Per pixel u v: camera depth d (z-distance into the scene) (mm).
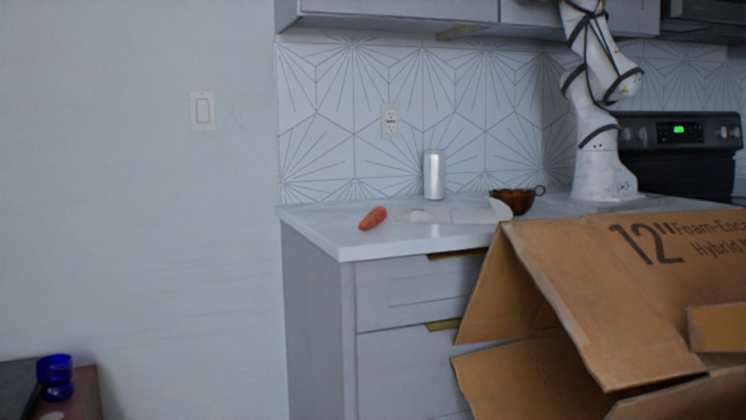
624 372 750
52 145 1445
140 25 1482
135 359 1596
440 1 1430
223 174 1616
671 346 798
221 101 1586
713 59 2253
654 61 2136
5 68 1381
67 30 1420
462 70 1841
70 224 1487
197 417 1685
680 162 2154
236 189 1635
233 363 1703
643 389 1183
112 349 1570
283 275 1702
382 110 1753
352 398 1185
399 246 1129
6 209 1425
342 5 1340
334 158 1725
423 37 1781
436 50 1798
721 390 811
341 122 1717
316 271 1318
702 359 785
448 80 1828
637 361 769
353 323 1160
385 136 1769
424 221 1338
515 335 1237
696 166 2189
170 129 1547
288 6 1430
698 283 924
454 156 1874
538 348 1238
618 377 743
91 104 1466
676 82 2193
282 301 1733
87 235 1506
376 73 1736
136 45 1485
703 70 2240
